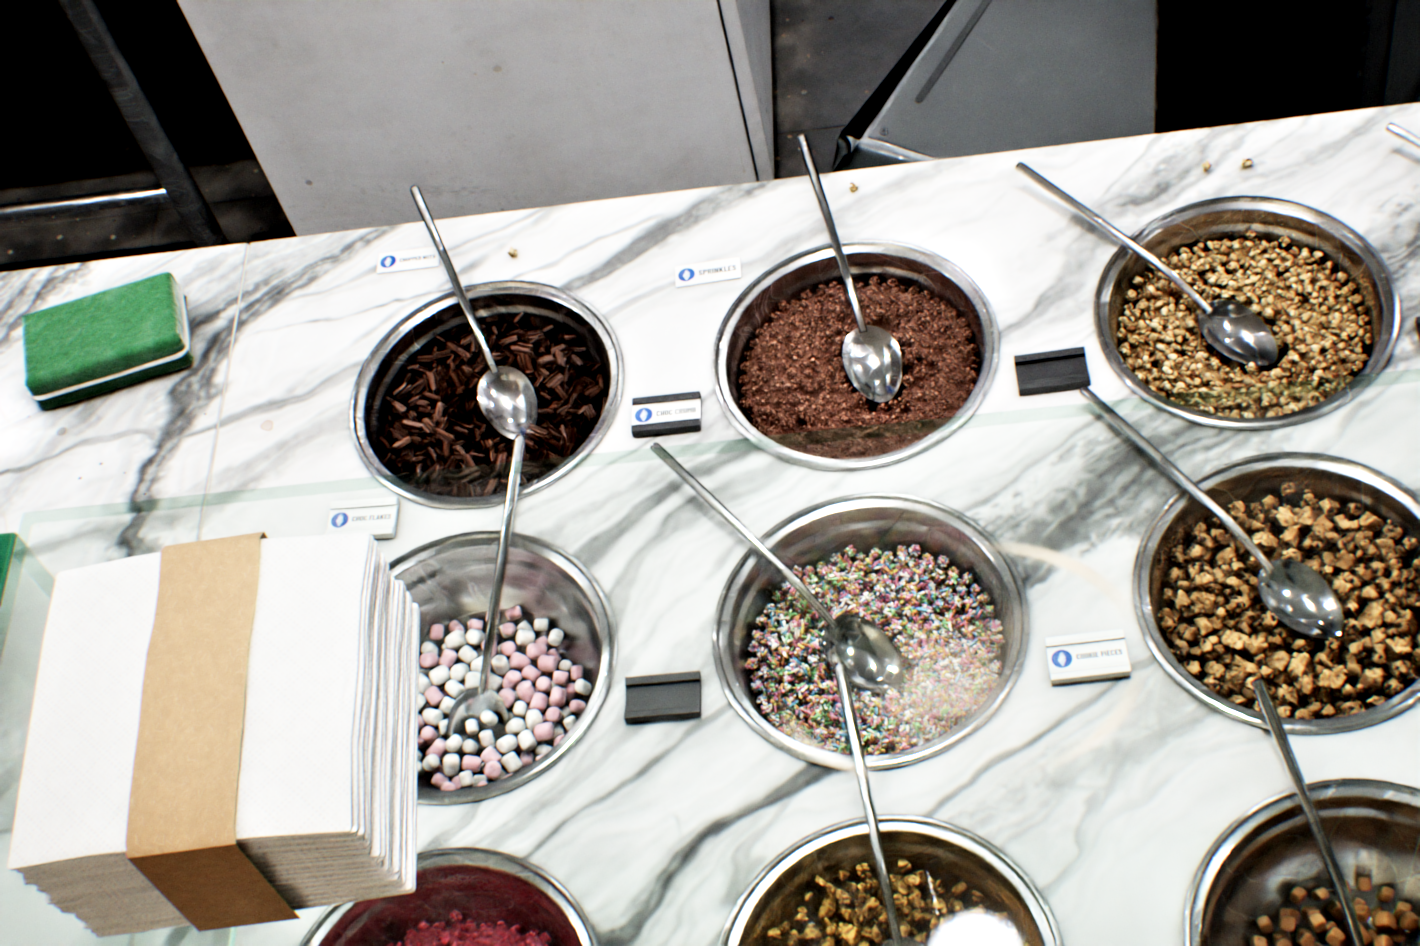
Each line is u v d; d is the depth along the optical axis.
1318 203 1.240
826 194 1.311
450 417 1.286
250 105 2.261
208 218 2.518
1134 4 2.257
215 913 0.752
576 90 2.245
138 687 0.749
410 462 1.278
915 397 1.230
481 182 2.364
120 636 0.765
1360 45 1.800
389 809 0.750
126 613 0.770
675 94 2.251
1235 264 1.241
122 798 0.721
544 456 1.244
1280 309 1.217
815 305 1.281
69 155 2.815
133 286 1.326
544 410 1.278
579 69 2.219
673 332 1.267
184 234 2.689
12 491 1.283
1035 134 2.172
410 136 2.302
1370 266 1.206
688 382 1.243
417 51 2.196
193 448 1.279
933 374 1.237
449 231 1.348
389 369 1.304
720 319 1.267
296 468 1.256
